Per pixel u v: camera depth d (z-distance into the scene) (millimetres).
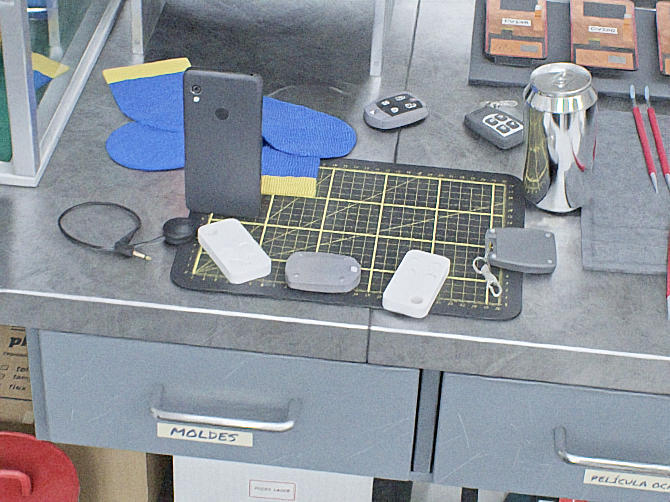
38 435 1454
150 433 1414
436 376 1358
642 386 1313
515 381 1331
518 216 1440
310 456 1409
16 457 1797
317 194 1456
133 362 1367
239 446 1411
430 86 1626
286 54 1667
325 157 1500
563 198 1430
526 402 1343
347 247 1392
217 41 1683
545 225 1436
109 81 1602
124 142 1513
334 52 1675
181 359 1358
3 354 1994
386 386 1350
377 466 1407
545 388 1331
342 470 1414
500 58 1651
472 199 1459
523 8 1721
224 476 1907
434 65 1661
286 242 1394
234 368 1358
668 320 1324
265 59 1657
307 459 1411
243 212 1416
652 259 1393
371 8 1757
